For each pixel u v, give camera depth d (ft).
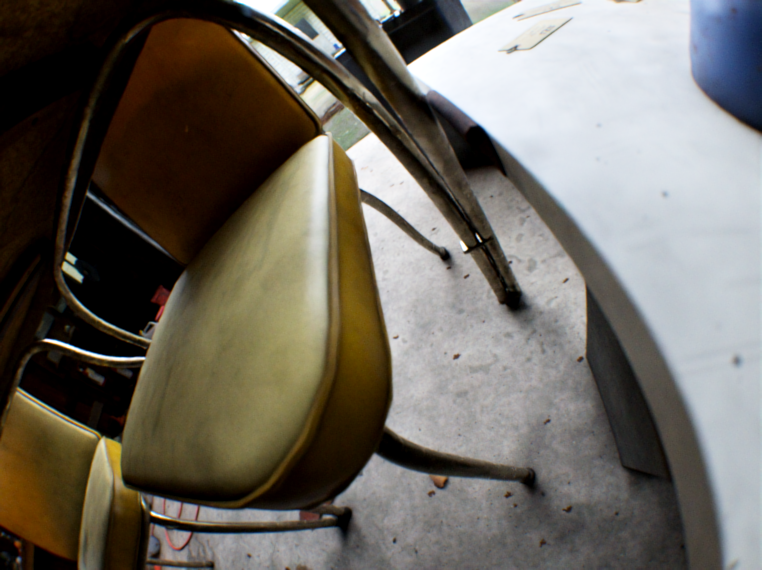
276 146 1.215
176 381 0.612
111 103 0.837
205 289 0.844
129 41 0.492
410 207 3.017
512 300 1.709
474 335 1.784
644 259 0.178
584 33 0.389
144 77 0.927
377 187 3.738
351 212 0.738
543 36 0.477
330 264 0.492
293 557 1.488
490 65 0.554
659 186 0.188
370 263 0.661
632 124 0.237
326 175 0.778
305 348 0.387
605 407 1.004
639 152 0.218
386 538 1.292
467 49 0.715
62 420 1.223
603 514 0.735
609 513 0.718
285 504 0.344
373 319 0.525
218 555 1.822
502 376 1.513
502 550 0.915
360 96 0.711
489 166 2.565
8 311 0.733
